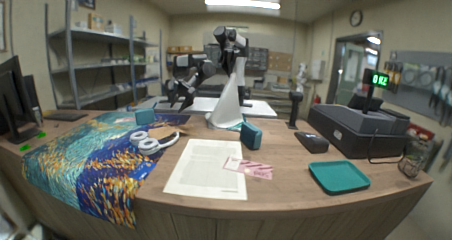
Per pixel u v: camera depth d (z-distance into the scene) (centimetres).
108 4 146.3
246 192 35.3
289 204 31.2
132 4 196.5
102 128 65.4
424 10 60.0
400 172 36.1
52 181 31.3
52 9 75.2
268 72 225.5
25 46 61.8
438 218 49.7
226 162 46.9
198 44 383.6
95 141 52.8
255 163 46.8
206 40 212.0
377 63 146.8
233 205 31.5
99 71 163.0
